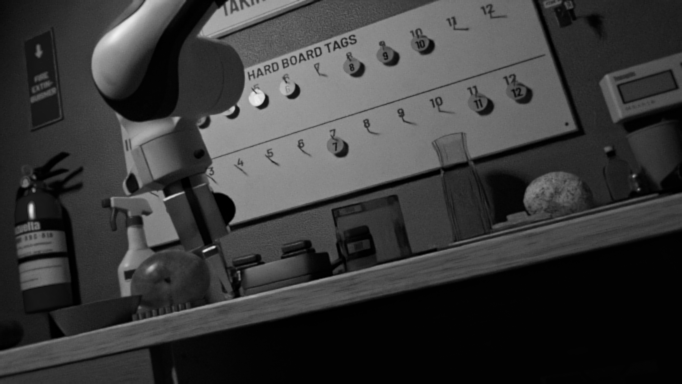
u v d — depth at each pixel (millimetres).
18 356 516
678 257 774
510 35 910
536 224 425
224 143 1051
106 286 1107
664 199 366
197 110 487
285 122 1017
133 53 397
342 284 427
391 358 881
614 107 809
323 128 992
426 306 876
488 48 919
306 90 1013
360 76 984
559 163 871
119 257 1107
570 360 610
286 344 786
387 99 962
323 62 1010
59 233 1099
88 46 1213
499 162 901
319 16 1043
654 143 688
